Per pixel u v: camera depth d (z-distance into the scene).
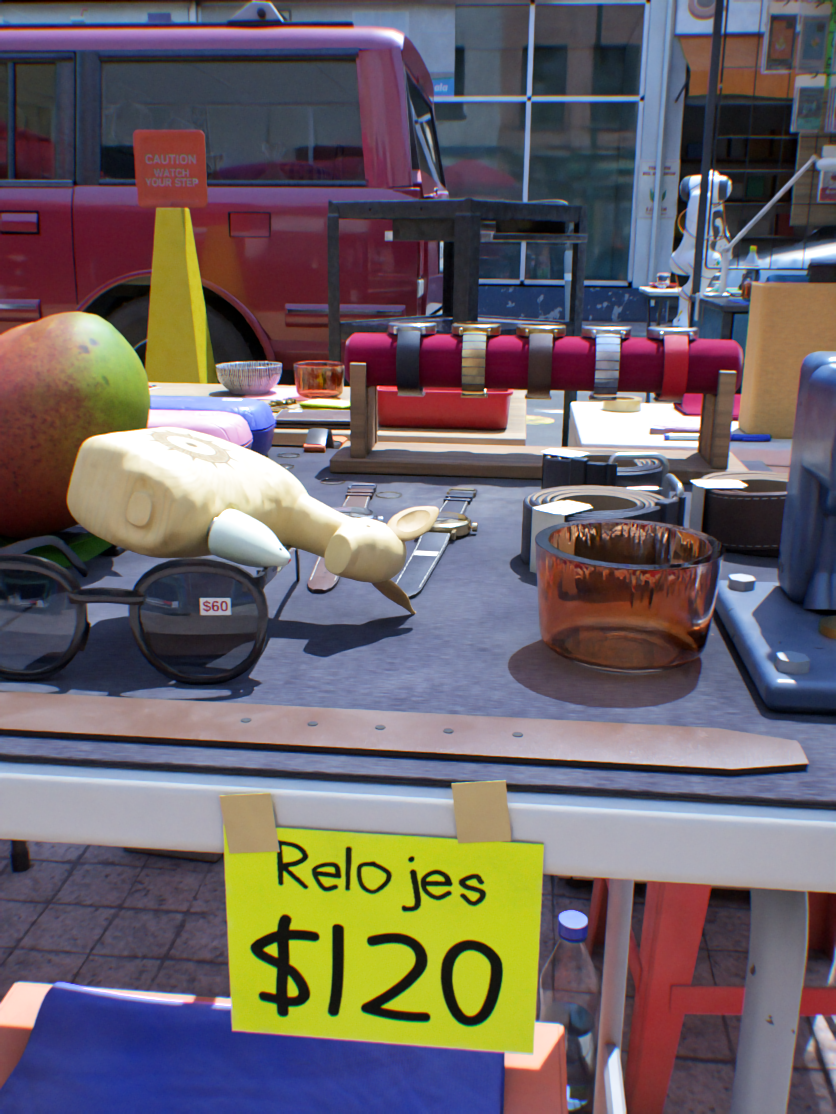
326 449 0.936
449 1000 0.382
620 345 0.808
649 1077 1.162
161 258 3.797
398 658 0.468
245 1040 0.890
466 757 0.375
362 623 0.510
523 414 1.533
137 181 3.789
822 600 0.485
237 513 0.445
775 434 1.448
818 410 0.455
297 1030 0.392
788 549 0.503
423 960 0.378
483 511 0.726
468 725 0.395
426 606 0.535
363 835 0.366
